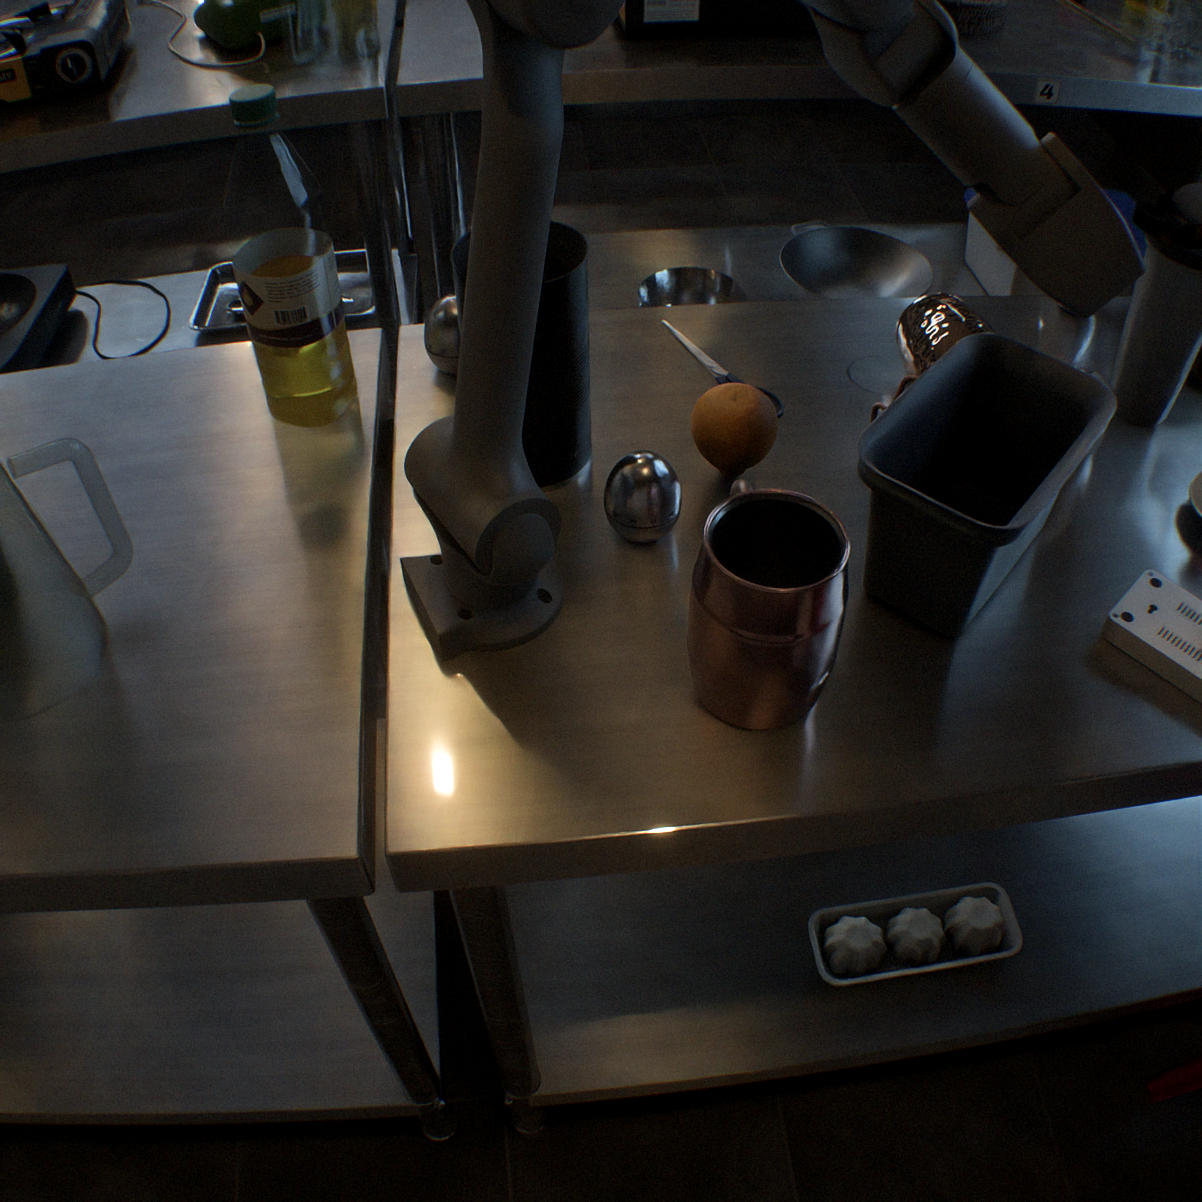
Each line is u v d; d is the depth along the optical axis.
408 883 0.738
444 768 0.753
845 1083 1.381
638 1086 1.193
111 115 1.495
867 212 2.842
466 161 3.025
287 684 0.799
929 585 0.801
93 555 0.886
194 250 2.734
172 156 3.128
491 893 0.822
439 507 0.757
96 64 1.517
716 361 1.053
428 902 1.339
